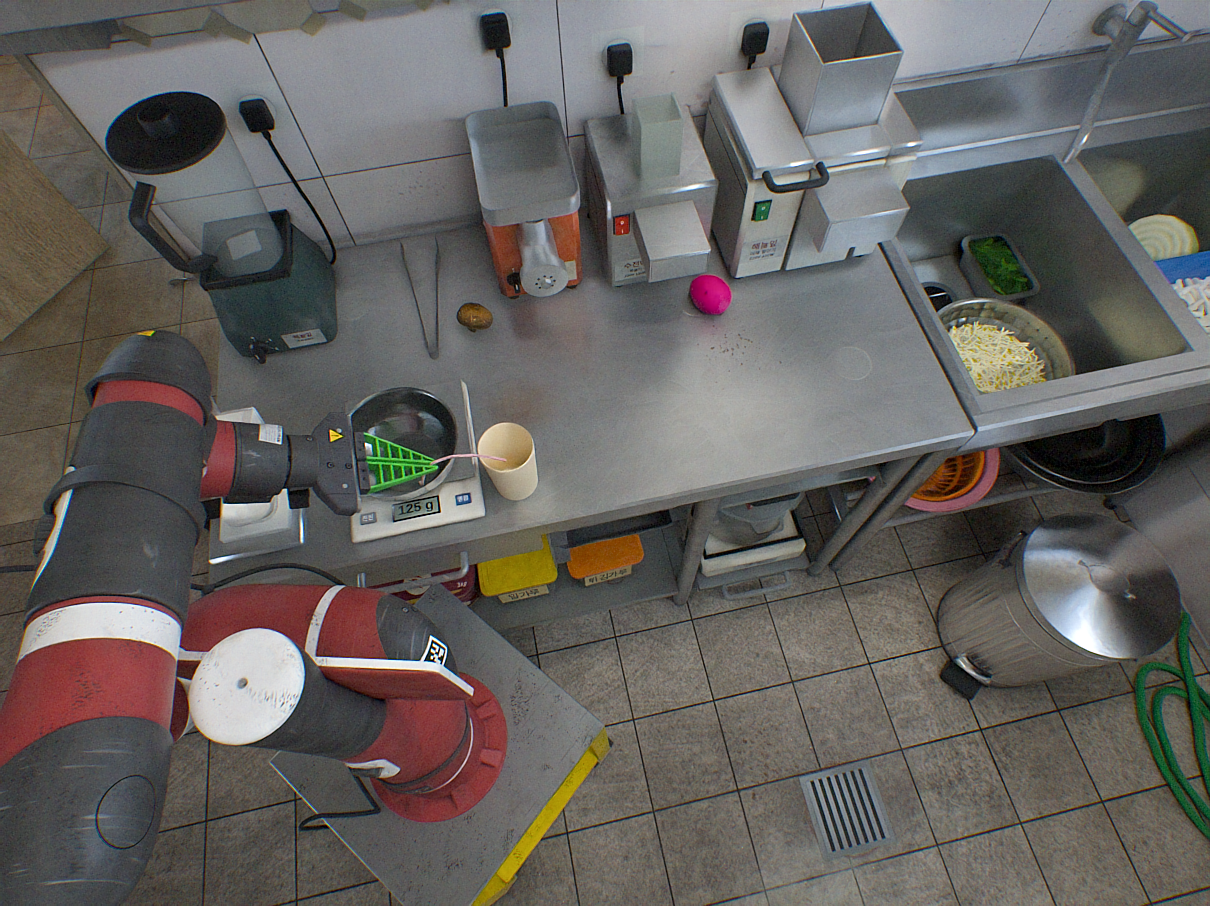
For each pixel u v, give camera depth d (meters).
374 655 0.754
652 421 1.084
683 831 1.576
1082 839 1.560
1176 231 1.479
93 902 0.377
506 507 1.022
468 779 1.017
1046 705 1.687
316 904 1.522
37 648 0.432
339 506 0.810
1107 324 1.288
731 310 1.178
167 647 0.472
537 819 1.409
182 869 1.555
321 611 0.766
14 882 0.357
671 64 1.083
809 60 0.951
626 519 1.415
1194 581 1.740
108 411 0.554
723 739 1.662
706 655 1.750
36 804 0.373
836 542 1.597
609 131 1.077
